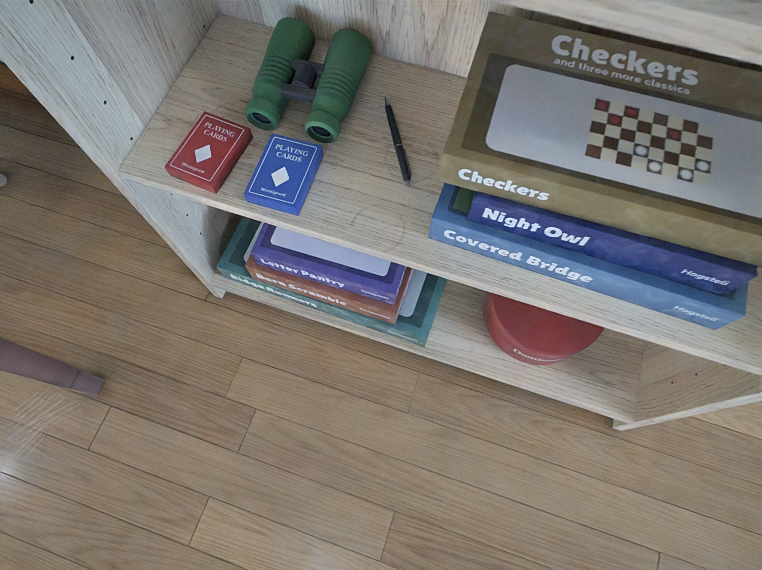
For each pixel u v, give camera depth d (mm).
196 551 854
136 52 587
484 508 882
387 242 581
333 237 584
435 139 637
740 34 229
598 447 922
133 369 971
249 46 694
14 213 1099
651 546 861
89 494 887
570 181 444
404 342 905
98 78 544
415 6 604
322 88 608
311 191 607
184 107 654
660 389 799
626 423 881
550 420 940
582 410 947
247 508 880
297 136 637
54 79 492
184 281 1041
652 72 492
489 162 451
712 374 671
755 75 491
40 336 995
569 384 878
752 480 902
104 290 1033
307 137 637
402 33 646
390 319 839
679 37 240
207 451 915
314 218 593
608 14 241
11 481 894
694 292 507
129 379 964
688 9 228
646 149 457
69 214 1099
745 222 429
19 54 450
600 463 912
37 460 908
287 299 931
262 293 939
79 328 1002
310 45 653
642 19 238
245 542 860
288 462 909
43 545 856
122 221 1094
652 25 239
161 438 923
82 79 524
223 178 605
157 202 715
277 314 1015
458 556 854
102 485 893
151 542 859
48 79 486
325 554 854
